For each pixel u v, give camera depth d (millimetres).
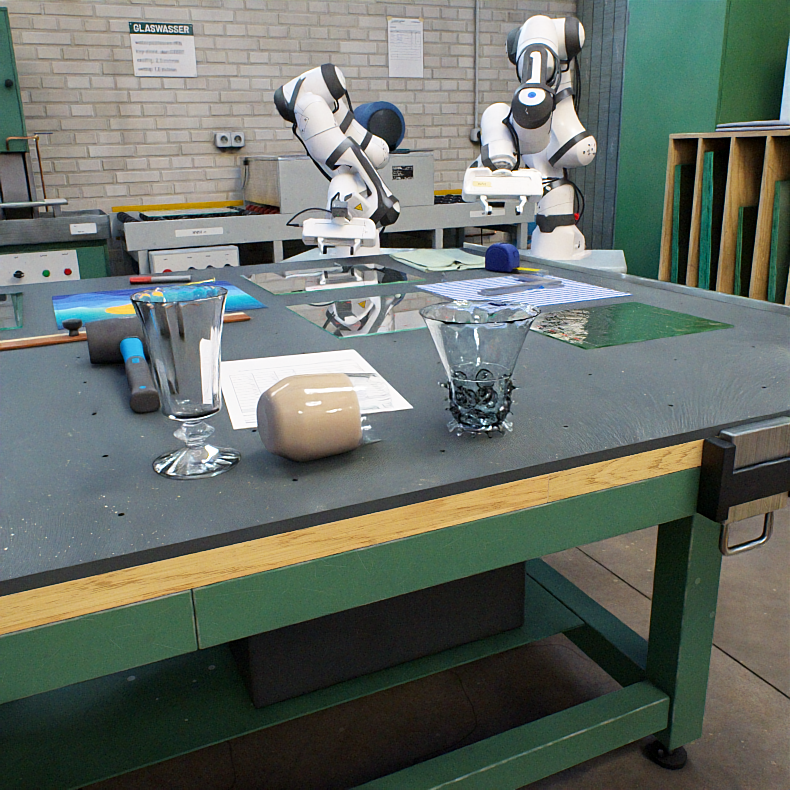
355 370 1081
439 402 941
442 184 4570
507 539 762
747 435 835
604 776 1470
